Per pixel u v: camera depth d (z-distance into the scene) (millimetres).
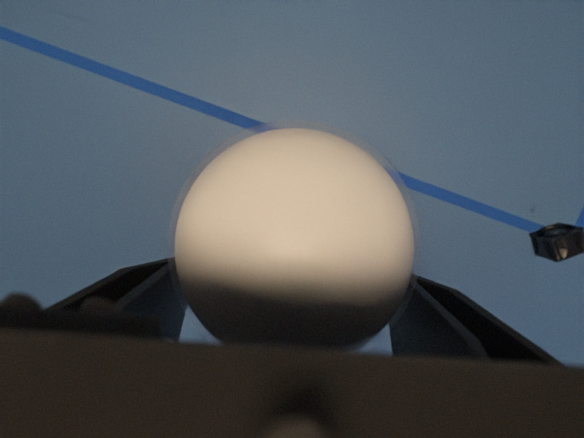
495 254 435
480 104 410
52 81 407
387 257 65
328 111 411
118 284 80
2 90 409
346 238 61
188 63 404
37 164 420
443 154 418
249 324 63
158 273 80
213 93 409
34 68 405
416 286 84
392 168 420
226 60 404
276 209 61
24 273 439
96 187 424
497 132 415
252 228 61
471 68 405
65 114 412
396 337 92
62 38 401
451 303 83
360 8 396
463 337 58
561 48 402
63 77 406
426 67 405
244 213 62
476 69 405
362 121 413
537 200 426
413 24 398
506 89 408
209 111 411
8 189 424
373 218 64
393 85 407
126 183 423
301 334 63
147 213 428
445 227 430
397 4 395
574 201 426
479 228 430
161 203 426
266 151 68
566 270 438
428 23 398
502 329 73
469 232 431
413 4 395
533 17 397
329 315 62
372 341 451
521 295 442
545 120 413
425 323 74
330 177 64
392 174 421
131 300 64
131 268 82
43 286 441
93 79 407
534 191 424
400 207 72
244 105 411
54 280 440
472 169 421
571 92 408
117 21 398
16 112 412
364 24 398
